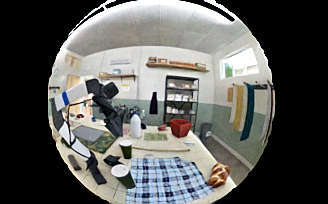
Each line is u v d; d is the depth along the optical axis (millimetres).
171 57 2767
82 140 527
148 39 2272
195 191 240
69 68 1885
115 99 2830
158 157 579
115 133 381
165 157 583
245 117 1031
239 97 1323
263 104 774
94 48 2239
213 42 1907
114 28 1487
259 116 876
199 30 1557
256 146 721
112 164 393
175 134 954
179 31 1776
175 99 2425
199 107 2911
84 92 257
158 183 326
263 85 736
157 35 2051
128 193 219
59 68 1206
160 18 1317
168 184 319
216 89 2730
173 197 220
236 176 640
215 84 2787
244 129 1039
